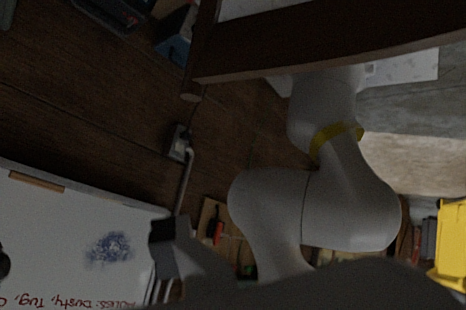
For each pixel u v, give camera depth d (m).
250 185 0.374
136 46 0.791
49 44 0.600
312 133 0.367
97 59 0.697
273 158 1.333
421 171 2.722
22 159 0.550
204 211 0.947
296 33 0.241
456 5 0.150
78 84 0.656
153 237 0.085
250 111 1.209
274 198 0.349
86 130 0.671
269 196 0.353
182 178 0.906
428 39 0.159
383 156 2.581
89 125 0.678
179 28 0.718
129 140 0.776
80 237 0.628
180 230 0.087
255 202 0.360
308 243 0.345
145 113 0.810
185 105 0.930
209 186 0.999
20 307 0.508
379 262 0.054
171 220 0.093
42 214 0.565
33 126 0.572
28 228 0.539
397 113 1.776
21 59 0.552
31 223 0.545
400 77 0.530
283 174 0.371
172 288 0.843
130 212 0.741
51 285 0.562
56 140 0.612
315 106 0.375
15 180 0.527
